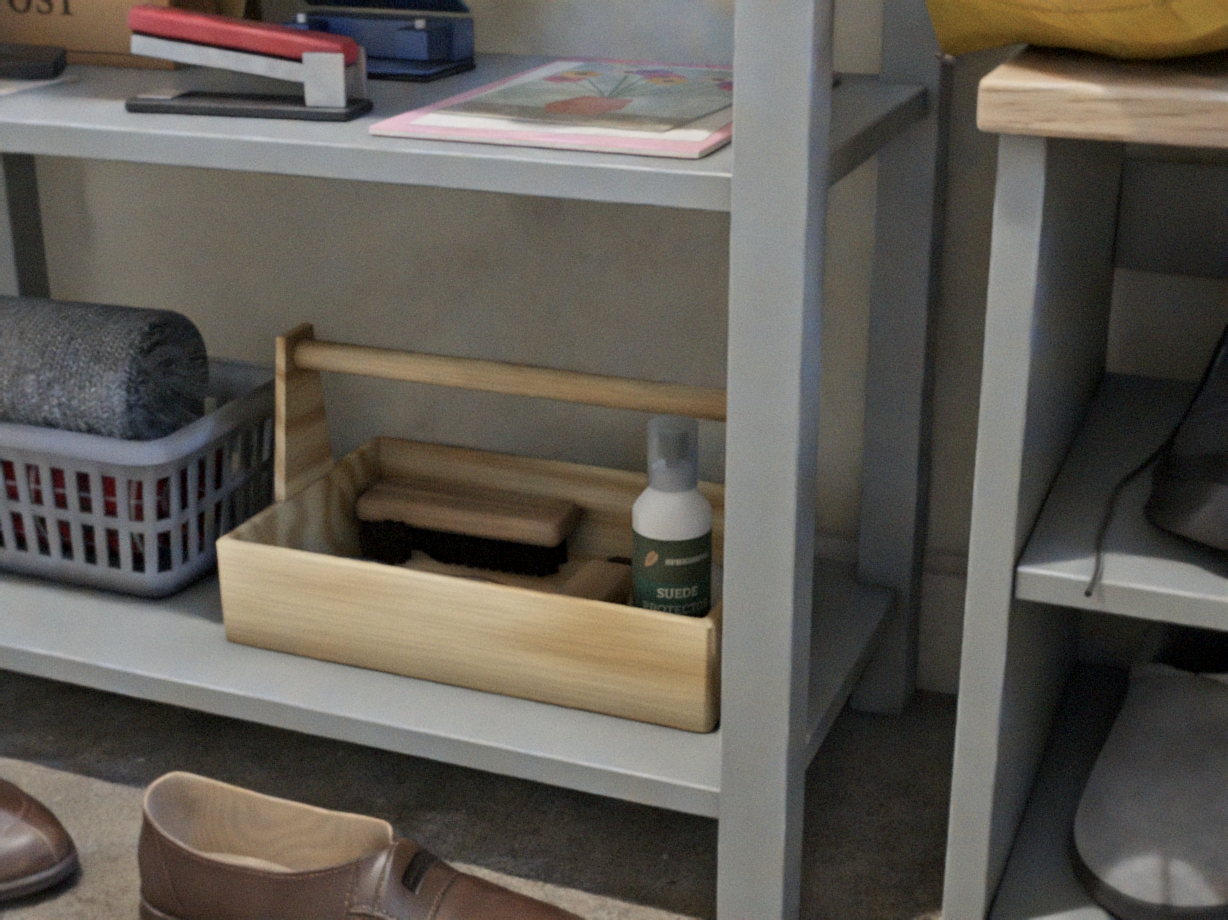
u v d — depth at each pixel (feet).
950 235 3.574
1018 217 2.424
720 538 3.654
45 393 3.529
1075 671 3.637
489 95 3.078
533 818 3.407
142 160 2.950
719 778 2.975
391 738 3.164
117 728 3.733
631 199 2.648
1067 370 2.901
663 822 3.392
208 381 3.746
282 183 4.115
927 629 3.829
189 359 3.698
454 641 3.242
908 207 3.385
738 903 2.987
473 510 3.675
